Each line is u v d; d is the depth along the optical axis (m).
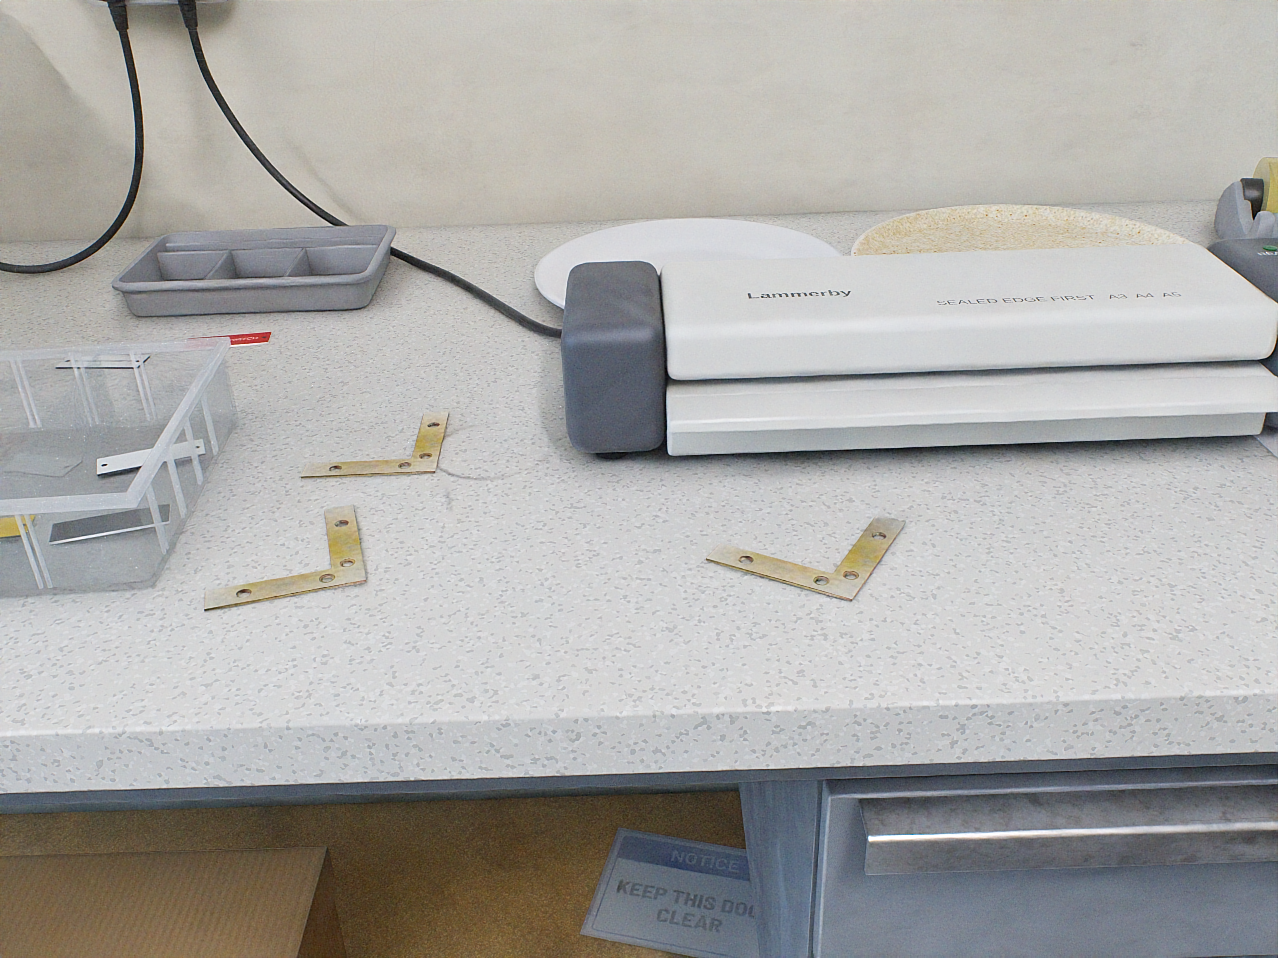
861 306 0.656
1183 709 0.501
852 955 0.623
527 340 0.849
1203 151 1.065
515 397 0.768
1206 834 0.546
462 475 0.680
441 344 0.848
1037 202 1.087
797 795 0.667
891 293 0.672
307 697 0.514
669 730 0.503
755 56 1.021
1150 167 1.072
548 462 0.690
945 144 1.060
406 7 0.998
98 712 0.509
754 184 1.076
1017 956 0.625
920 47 1.018
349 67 1.021
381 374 0.806
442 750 0.507
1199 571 0.573
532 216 1.088
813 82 1.032
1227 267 0.691
